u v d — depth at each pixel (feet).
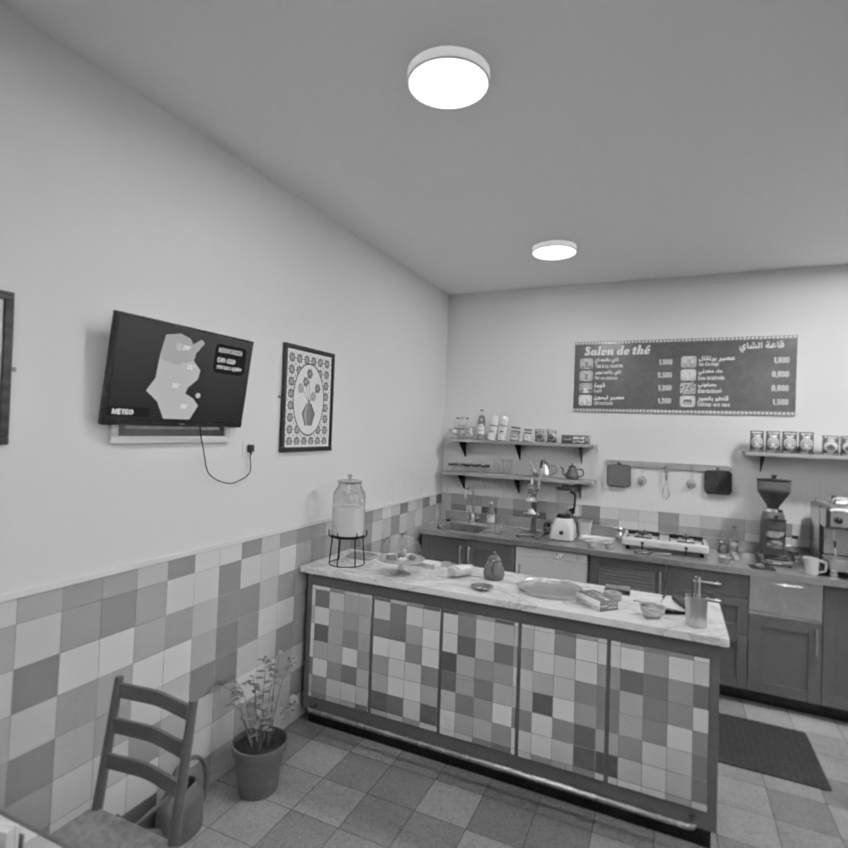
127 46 6.367
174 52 6.429
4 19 5.846
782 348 13.549
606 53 6.168
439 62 6.208
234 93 7.165
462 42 6.068
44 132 6.216
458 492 17.017
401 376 14.444
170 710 5.931
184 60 6.561
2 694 5.994
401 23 5.821
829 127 7.494
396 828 7.954
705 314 14.313
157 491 7.676
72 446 6.581
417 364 15.327
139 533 7.439
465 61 6.180
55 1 5.744
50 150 6.277
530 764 8.796
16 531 6.057
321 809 8.287
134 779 7.508
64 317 6.456
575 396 15.566
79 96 6.563
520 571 14.227
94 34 6.198
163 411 7.486
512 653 8.940
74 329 6.565
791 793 9.139
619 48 6.084
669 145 8.048
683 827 7.630
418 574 10.274
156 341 7.207
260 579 9.665
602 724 8.343
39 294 6.201
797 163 8.470
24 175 6.038
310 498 10.935
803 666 11.670
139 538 7.442
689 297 14.478
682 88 6.741
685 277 14.531
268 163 9.036
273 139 8.270
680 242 12.002
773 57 6.168
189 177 8.033
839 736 10.971
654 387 14.718
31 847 4.305
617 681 8.269
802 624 11.671
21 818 6.224
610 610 8.584
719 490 13.986
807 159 8.345
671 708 7.961
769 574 11.859
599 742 8.355
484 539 14.511
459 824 8.080
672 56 6.188
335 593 10.373
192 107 7.525
